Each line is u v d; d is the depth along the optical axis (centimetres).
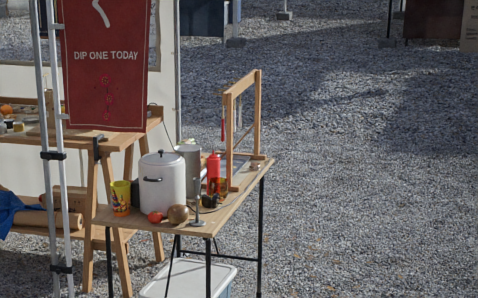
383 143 653.9
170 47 425.6
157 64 431.8
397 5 1360.9
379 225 497.0
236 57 997.6
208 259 320.4
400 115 725.9
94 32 279.2
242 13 1344.8
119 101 282.2
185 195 328.1
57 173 483.0
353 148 644.5
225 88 844.8
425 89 812.3
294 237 483.9
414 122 702.6
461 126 691.0
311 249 468.9
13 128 412.5
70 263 318.2
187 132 702.5
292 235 488.6
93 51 281.7
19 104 461.1
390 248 464.6
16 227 431.4
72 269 318.6
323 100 784.0
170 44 425.1
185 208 315.7
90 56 282.9
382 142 655.6
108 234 332.7
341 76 879.3
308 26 1199.2
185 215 314.7
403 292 414.6
